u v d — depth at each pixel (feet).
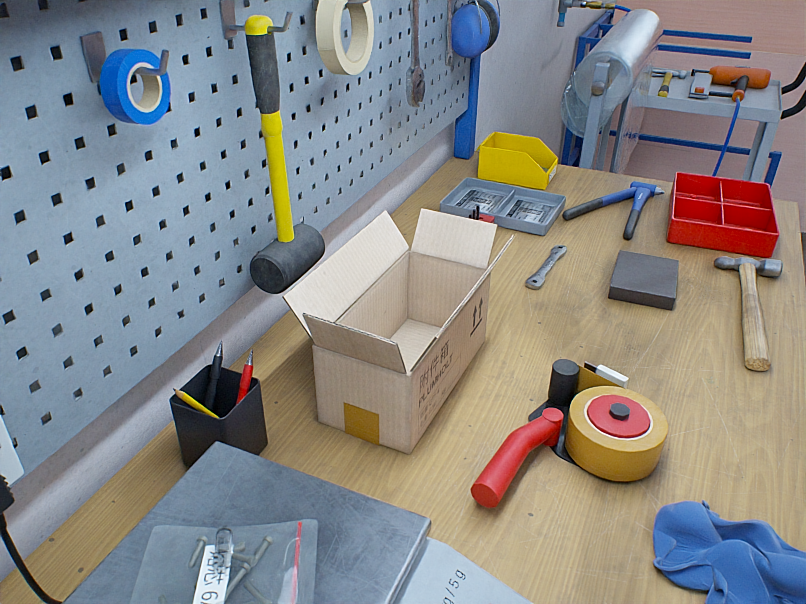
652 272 3.726
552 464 2.649
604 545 2.339
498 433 2.789
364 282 2.925
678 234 4.135
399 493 2.523
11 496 1.768
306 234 2.881
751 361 3.119
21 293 1.904
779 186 9.662
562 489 2.544
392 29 3.654
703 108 7.552
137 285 2.317
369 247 3.019
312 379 3.070
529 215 4.462
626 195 4.668
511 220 4.288
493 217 4.232
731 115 7.472
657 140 9.296
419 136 4.360
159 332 2.583
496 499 2.367
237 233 2.779
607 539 2.359
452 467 2.632
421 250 3.222
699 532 2.288
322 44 2.812
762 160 7.568
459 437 2.769
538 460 2.666
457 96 4.850
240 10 2.481
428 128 4.473
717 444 2.747
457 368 2.992
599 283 3.783
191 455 2.562
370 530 1.947
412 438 2.655
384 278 3.067
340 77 3.260
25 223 1.864
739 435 2.791
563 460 2.667
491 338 3.342
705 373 3.126
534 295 3.674
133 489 2.531
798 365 3.181
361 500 2.037
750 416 2.887
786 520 2.434
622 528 2.399
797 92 9.158
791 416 2.889
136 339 2.374
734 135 9.650
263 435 2.663
